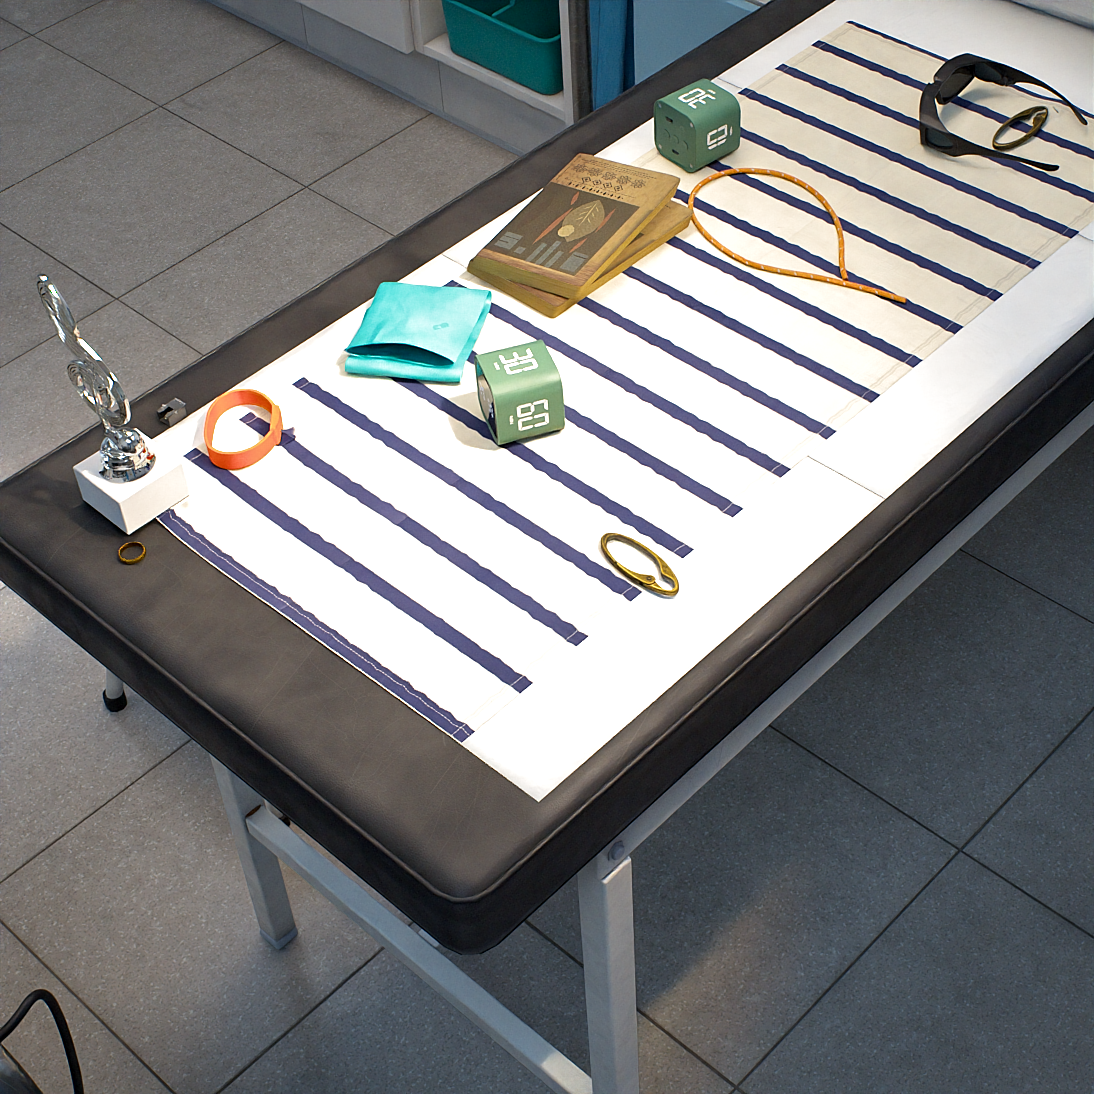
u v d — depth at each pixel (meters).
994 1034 1.925
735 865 2.089
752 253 1.629
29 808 2.198
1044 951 1.991
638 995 1.979
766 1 2.421
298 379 1.541
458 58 3.030
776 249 1.632
